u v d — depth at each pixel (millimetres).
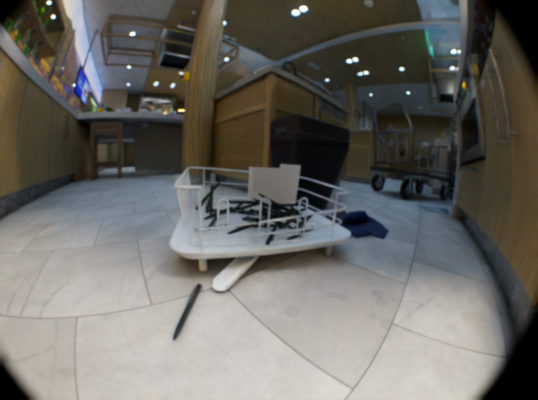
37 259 222
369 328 204
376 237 576
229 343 198
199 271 375
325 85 4157
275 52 2867
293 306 281
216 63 1555
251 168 632
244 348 192
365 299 277
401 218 803
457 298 183
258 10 1692
